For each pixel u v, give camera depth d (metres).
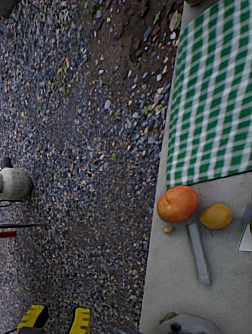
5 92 2.311
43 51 1.765
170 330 0.564
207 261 0.507
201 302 0.534
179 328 0.543
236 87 0.420
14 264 2.949
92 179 1.607
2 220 2.972
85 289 1.904
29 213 2.383
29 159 2.191
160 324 0.591
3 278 3.351
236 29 0.408
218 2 0.419
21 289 2.910
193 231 0.504
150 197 1.292
